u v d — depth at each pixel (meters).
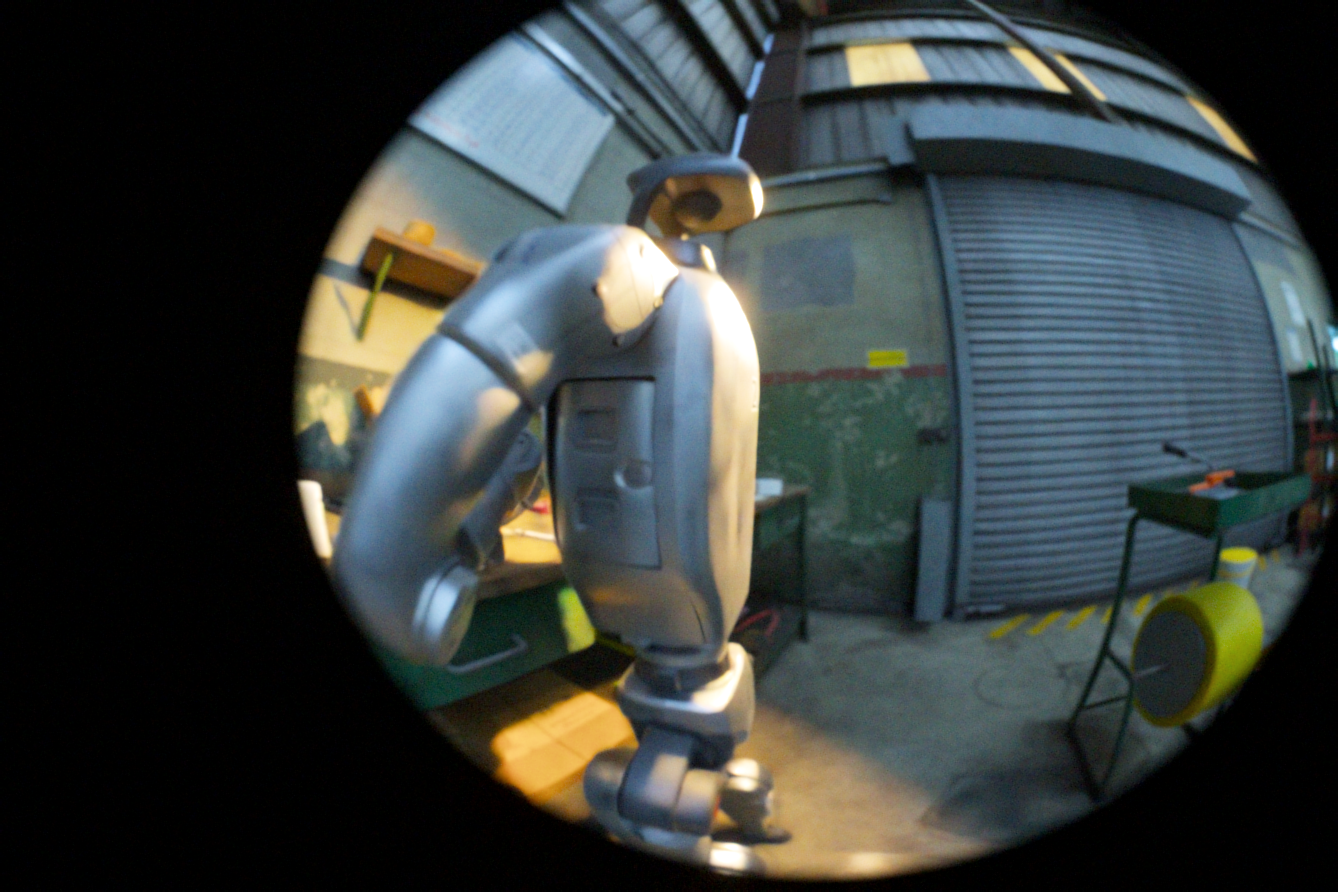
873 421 1.873
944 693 0.940
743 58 2.378
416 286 0.480
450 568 0.083
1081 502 1.521
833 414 1.927
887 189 2.012
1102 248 1.604
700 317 0.201
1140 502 0.602
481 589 0.244
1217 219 1.299
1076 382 1.595
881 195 1.967
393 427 0.064
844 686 1.050
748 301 2.130
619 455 0.189
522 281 0.104
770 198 2.207
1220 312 1.322
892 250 1.955
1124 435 1.486
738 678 0.254
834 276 2.018
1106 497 1.476
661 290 0.191
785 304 2.068
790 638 1.461
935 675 1.075
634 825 0.093
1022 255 1.714
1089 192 1.638
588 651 0.861
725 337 0.220
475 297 0.095
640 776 0.127
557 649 0.333
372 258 0.288
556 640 0.339
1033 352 1.658
